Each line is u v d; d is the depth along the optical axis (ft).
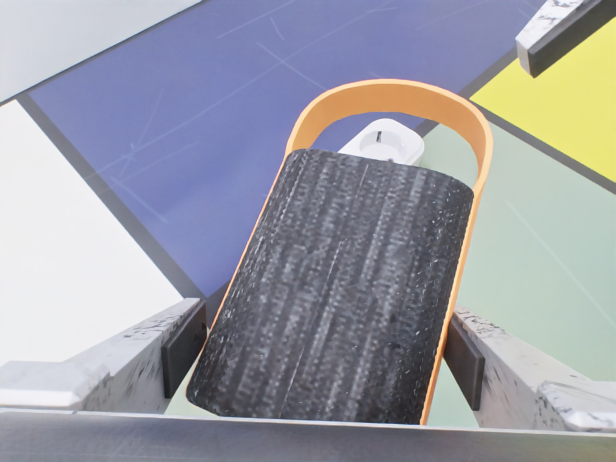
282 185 0.454
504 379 0.285
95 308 1.019
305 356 0.361
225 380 0.368
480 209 1.143
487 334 0.339
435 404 0.883
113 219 1.158
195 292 1.035
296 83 1.441
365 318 0.364
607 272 1.034
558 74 1.429
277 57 1.520
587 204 1.143
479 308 0.993
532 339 0.951
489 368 0.312
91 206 1.184
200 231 1.130
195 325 0.401
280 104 1.387
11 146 1.318
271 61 1.508
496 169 1.216
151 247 1.107
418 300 0.368
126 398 0.277
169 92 1.434
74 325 0.998
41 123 1.369
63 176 1.246
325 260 0.395
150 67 1.509
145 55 1.547
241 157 1.267
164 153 1.284
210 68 1.496
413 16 1.633
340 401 0.340
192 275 1.060
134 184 1.222
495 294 1.011
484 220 1.124
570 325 0.966
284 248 0.410
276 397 0.353
